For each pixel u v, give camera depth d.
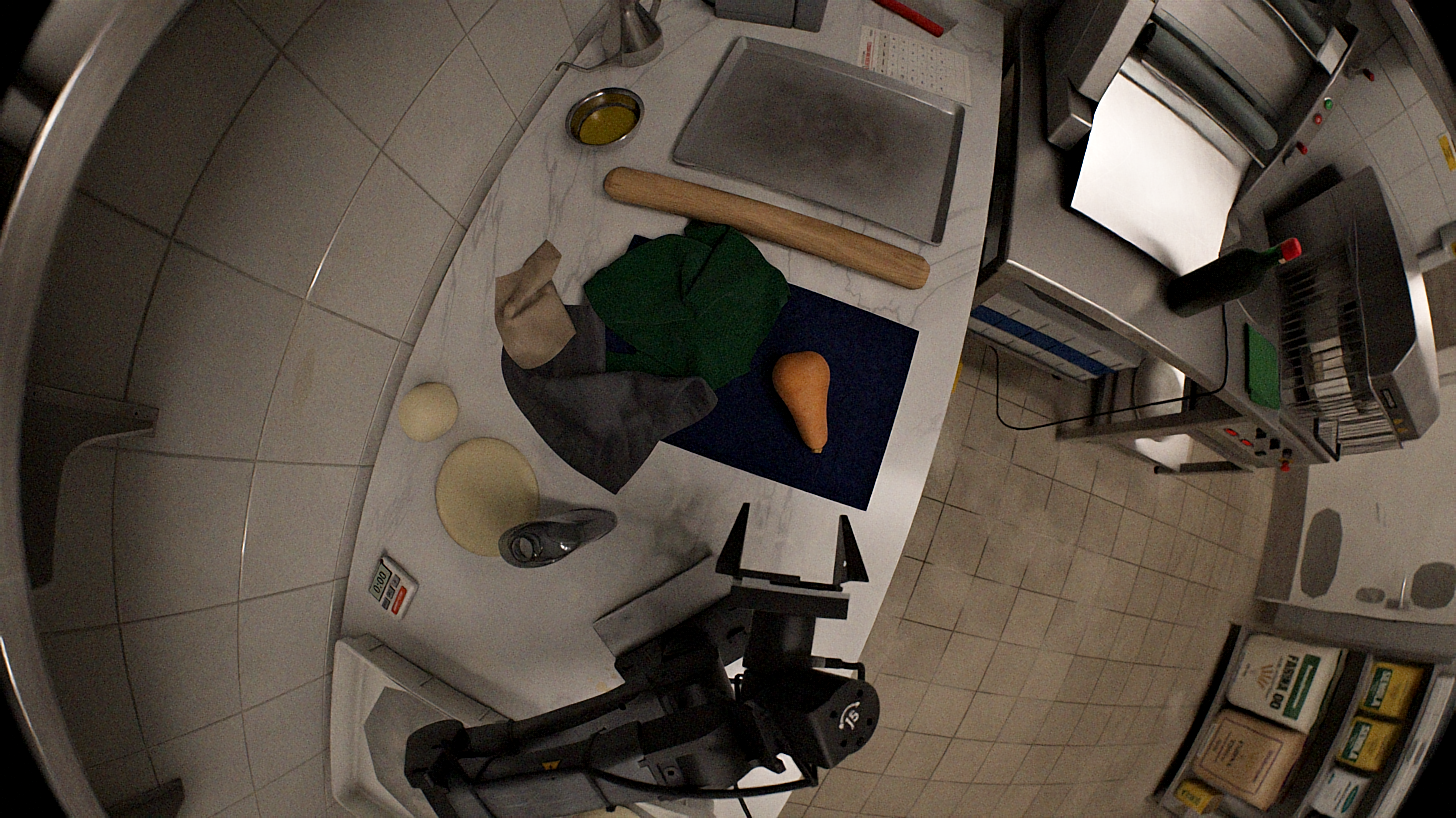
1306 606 0.945
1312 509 1.091
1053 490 1.451
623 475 0.581
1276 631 0.985
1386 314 0.285
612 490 0.578
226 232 0.263
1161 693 1.300
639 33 0.614
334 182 0.379
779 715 0.297
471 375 0.603
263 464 0.388
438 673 0.542
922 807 1.279
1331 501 0.969
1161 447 1.312
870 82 0.668
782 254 0.623
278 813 0.332
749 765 0.305
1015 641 1.376
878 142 0.650
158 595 0.217
